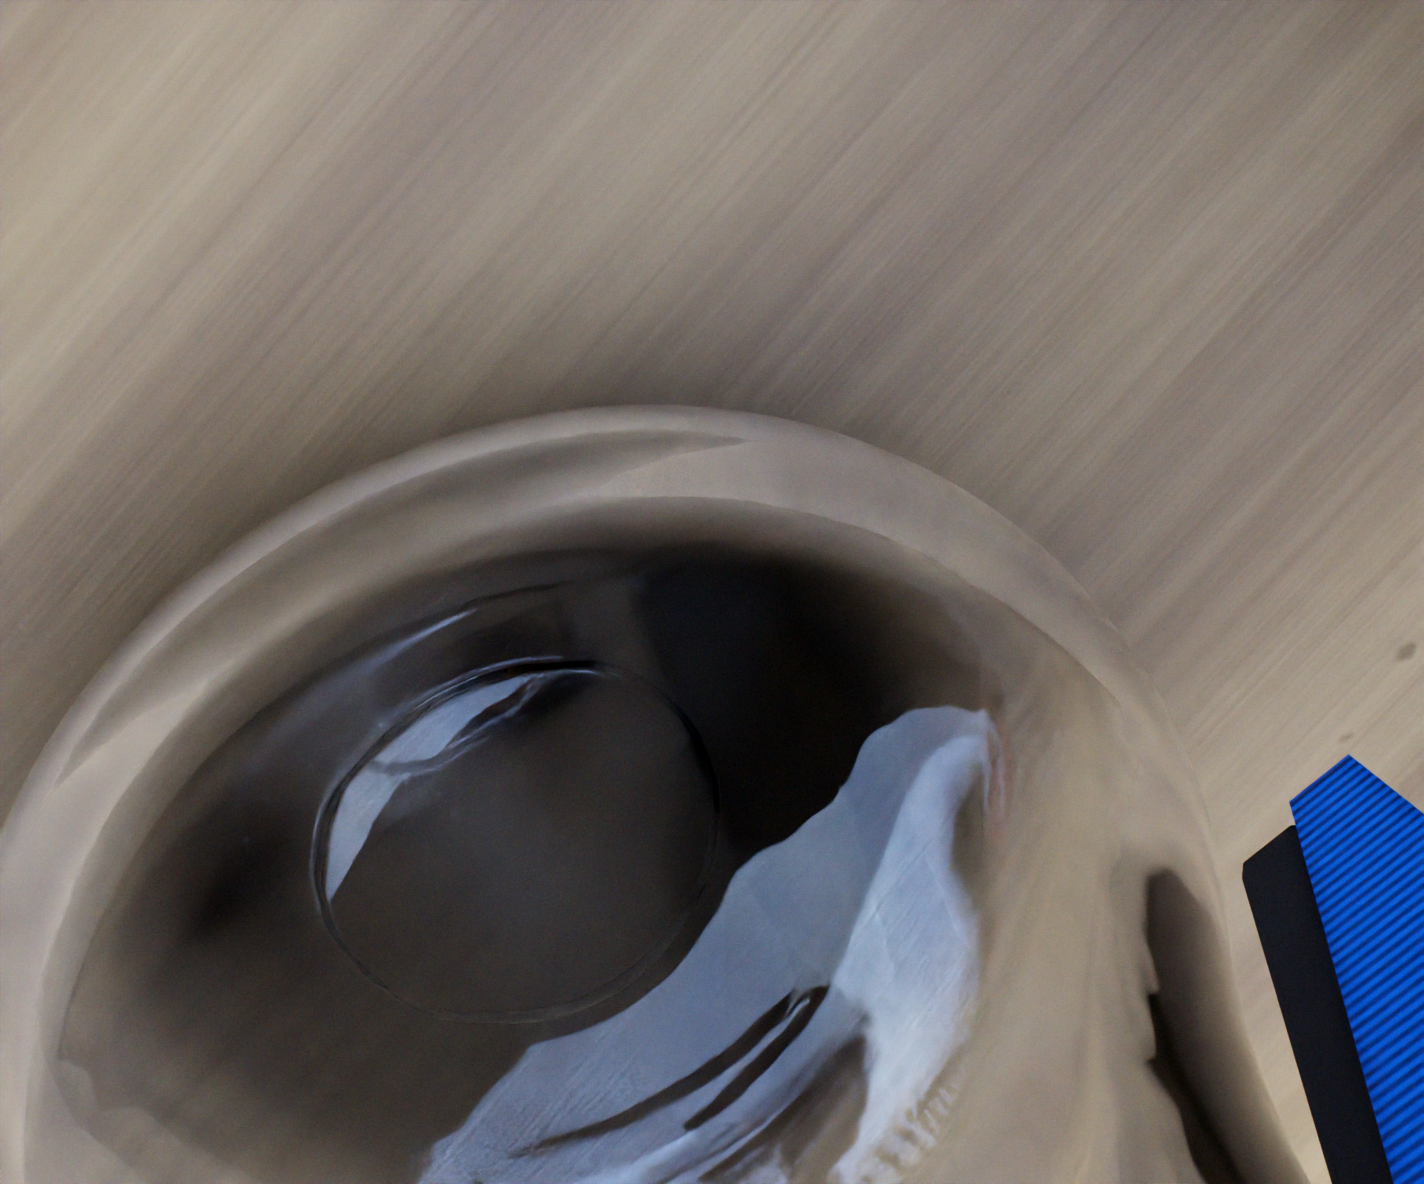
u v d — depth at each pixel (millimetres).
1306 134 133
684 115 122
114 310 118
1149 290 135
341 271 120
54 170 114
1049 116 128
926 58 125
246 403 122
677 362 128
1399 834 59
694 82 122
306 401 123
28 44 111
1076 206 131
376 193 119
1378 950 56
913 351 132
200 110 115
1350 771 62
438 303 123
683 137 123
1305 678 149
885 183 127
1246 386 139
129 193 116
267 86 115
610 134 122
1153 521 141
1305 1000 59
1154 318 135
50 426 119
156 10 112
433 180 120
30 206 114
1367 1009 55
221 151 116
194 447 122
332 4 115
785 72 123
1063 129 129
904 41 124
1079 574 141
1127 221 132
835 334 130
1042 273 132
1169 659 146
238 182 117
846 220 127
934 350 132
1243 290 136
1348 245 137
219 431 122
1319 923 60
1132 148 131
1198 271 135
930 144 127
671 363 128
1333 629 148
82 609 124
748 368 129
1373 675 151
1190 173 132
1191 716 148
